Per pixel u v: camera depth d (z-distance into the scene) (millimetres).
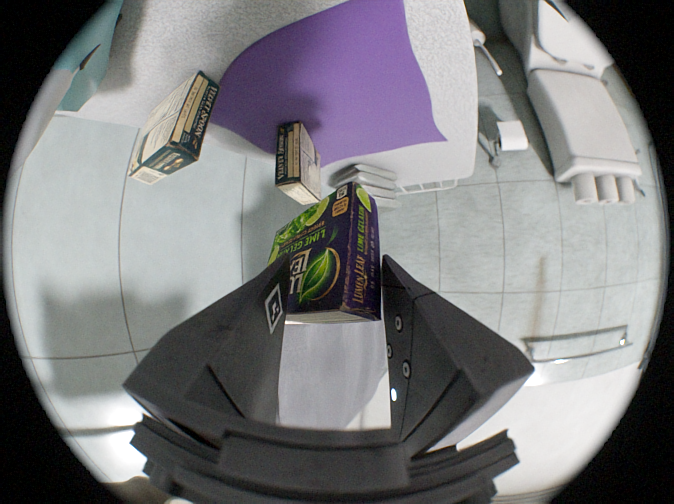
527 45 189
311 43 103
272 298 72
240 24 72
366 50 111
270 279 71
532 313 446
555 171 372
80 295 120
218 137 227
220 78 124
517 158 477
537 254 449
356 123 226
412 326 58
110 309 165
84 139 105
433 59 109
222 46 88
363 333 393
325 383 286
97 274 153
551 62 174
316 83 153
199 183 312
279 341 79
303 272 99
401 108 188
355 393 375
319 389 278
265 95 163
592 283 283
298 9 69
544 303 419
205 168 320
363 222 97
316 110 198
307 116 209
